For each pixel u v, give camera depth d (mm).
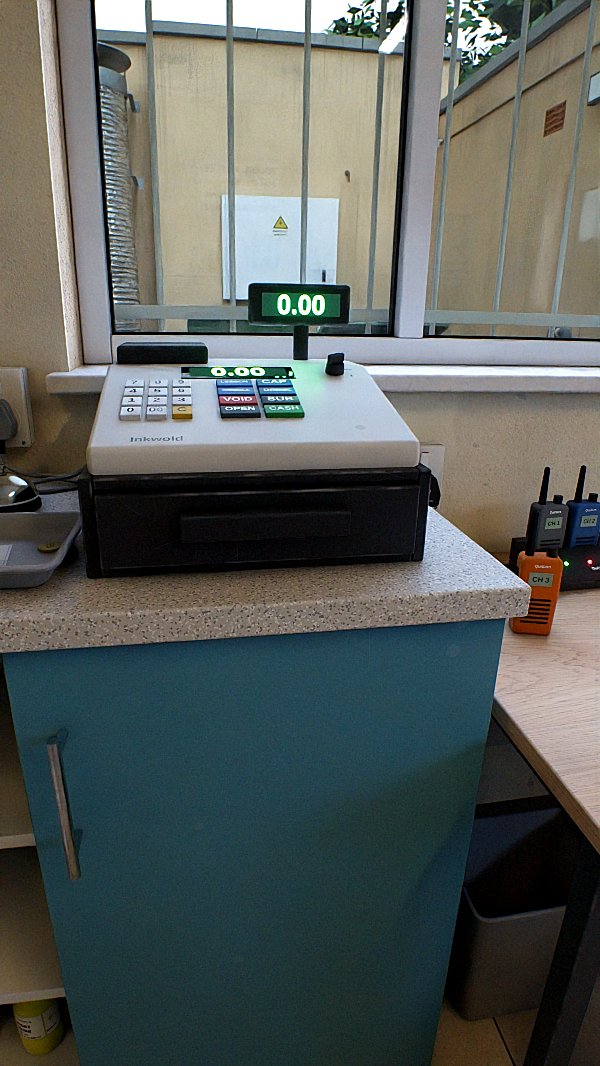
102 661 569
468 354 1191
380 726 650
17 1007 864
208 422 632
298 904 721
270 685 609
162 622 544
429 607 586
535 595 851
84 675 571
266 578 608
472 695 657
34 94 815
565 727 675
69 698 576
